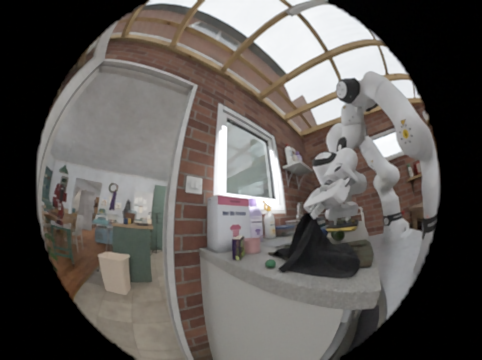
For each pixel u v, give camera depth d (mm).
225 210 534
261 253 430
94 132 1450
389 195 376
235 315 281
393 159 880
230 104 977
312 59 768
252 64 980
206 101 806
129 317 492
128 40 384
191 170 618
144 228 1552
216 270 403
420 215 352
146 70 549
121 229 1332
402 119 100
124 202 3327
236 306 288
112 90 906
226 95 979
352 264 167
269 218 776
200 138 700
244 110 1089
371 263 143
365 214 1153
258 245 454
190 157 631
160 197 3736
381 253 263
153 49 569
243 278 288
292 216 1154
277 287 208
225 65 927
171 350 308
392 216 330
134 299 813
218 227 490
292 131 1849
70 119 824
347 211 519
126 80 877
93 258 1300
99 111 1100
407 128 90
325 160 396
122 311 520
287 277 216
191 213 564
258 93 1342
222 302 343
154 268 1890
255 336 202
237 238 394
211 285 416
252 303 249
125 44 380
